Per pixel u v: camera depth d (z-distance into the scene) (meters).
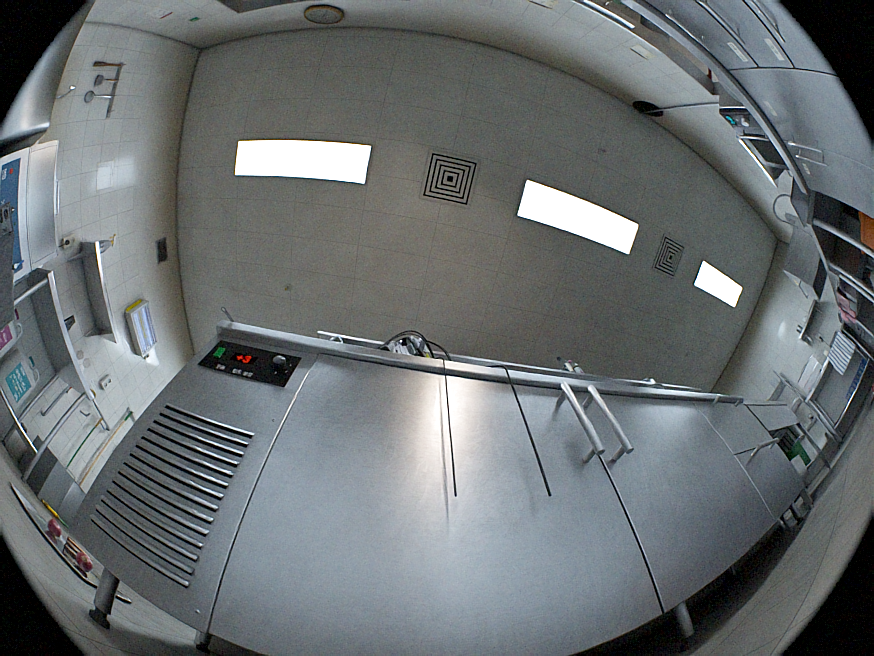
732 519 0.372
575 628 0.238
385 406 0.618
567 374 1.990
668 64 0.845
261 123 1.770
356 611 0.250
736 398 0.874
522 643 0.226
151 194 1.604
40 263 0.433
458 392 0.713
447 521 0.408
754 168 1.218
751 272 2.399
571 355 2.916
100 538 0.149
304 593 0.253
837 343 0.857
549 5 0.819
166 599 0.150
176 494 0.302
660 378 3.160
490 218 2.257
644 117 1.728
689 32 0.244
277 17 1.094
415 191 2.146
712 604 0.351
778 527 0.698
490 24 1.212
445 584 0.310
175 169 1.799
